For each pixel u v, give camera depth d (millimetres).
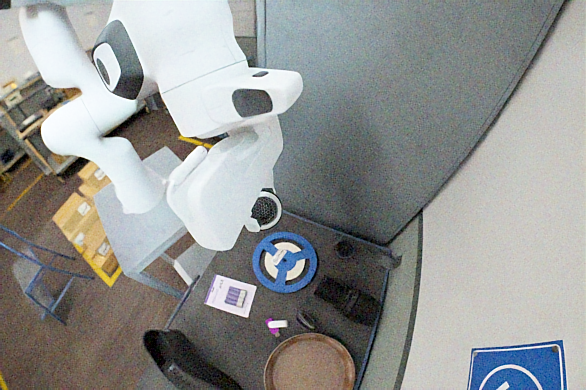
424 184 414
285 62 343
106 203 566
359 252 564
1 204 1436
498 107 226
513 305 133
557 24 99
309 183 580
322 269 529
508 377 92
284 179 613
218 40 127
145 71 135
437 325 246
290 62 340
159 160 711
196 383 272
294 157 527
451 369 168
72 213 1080
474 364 139
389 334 376
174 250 1460
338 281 508
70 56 229
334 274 521
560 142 119
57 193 1687
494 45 171
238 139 215
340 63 307
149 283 532
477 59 198
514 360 97
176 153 2187
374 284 502
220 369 351
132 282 1243
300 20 272
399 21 217
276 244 560
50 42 185
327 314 452
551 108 132
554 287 93
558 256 100
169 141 2331
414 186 431
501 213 205
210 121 153
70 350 793
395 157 400
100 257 1194
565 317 71
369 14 227
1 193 1553
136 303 1150
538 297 107
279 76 150
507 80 191
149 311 1133
